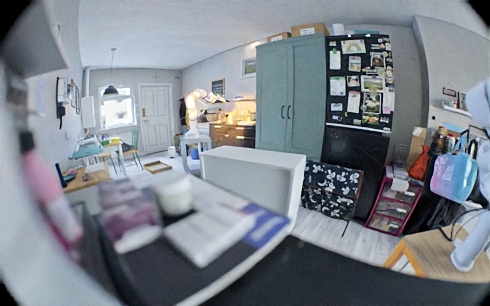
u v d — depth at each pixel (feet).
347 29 4.652
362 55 3.328
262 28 6.128
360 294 0.397
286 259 0.652
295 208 4.266
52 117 2.129
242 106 9.720
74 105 4.982
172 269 0.464
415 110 4.129
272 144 6.777
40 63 0.247
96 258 0.402
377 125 3.737
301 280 0.528
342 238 4.067
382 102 3.454
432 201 3.009
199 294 0.377
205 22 5.302
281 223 0.755
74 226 0.377
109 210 0.508
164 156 12.740
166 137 14.490
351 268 0.544
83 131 8.055
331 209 5.032
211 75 10.831
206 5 3.927
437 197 2.878
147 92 11.943
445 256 0.674
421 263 0.780
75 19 1.731
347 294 0.416
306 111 5.467
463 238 0.709
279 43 5.175
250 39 7.531
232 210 0.756
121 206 0.550
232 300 0.446
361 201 4.525
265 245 0.614
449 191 1.742
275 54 5.484
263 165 3.506
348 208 4.624
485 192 0.443
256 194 3.902
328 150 4.934
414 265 0.864
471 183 1.275
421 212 3.165
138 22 4.070
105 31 3.747
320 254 0.661
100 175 2.509
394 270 0.454
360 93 3.791
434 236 1.008
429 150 3.209
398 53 3.746
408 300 0.266
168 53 8.614
